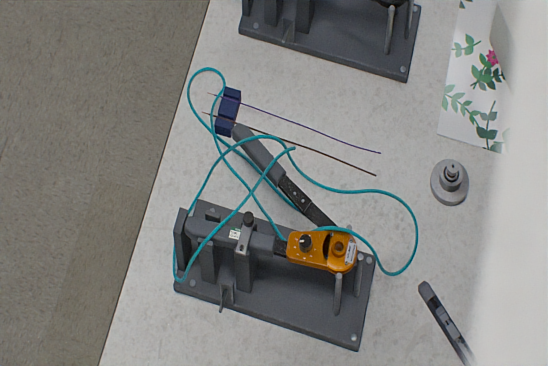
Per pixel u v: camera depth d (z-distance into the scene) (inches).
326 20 52.83
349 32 52.52
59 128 93.32
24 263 87.65
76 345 84.55
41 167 91.60
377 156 50.00
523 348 4.34
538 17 5.23
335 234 44.52
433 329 46.23
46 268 87.46
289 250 44.16
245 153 50.05
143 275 47.31
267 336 46.07
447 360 45.62
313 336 45.90
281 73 52.02
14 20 98.38
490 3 53.82
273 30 52.56
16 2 99.28
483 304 4.64
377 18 52.90
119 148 92.45
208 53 52.53
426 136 50.49
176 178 49.45
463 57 52.38
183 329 46.20
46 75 95.74
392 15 49.86
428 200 48.99
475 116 50.89
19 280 86.98
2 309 85.87
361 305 46.19
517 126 4.99
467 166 49.78
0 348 84.42
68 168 91.57
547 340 4.26
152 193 49.12
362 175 49.55
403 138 50.43
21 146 92.51
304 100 51.35
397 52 52.01
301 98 51.40
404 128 50.68
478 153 50.09
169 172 49.59
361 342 45.96
